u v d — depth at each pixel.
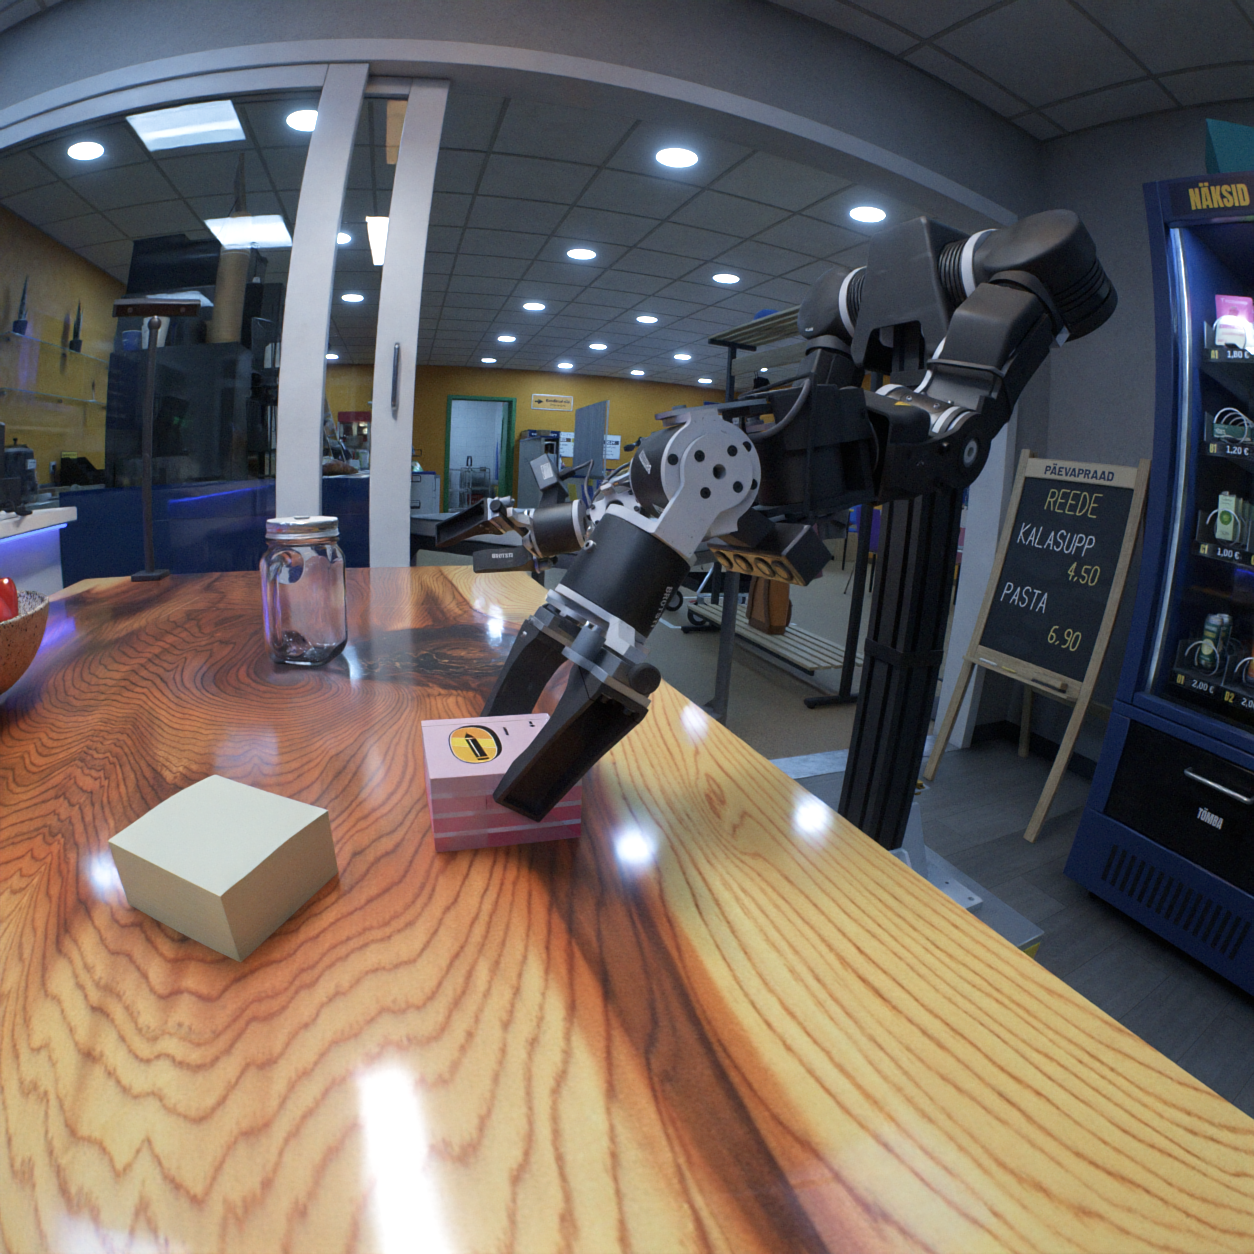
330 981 0.210
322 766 0.385
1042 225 0.408
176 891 0.207
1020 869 1.557
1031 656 1.836
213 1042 0.165
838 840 0.342
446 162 2.767
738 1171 0.147
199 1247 0.087
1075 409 2.087
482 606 0.878
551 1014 0.211
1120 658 1.983
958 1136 0.151
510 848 0.320
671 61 1.418
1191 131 1.230
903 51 1.561
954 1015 0.207
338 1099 0.158
